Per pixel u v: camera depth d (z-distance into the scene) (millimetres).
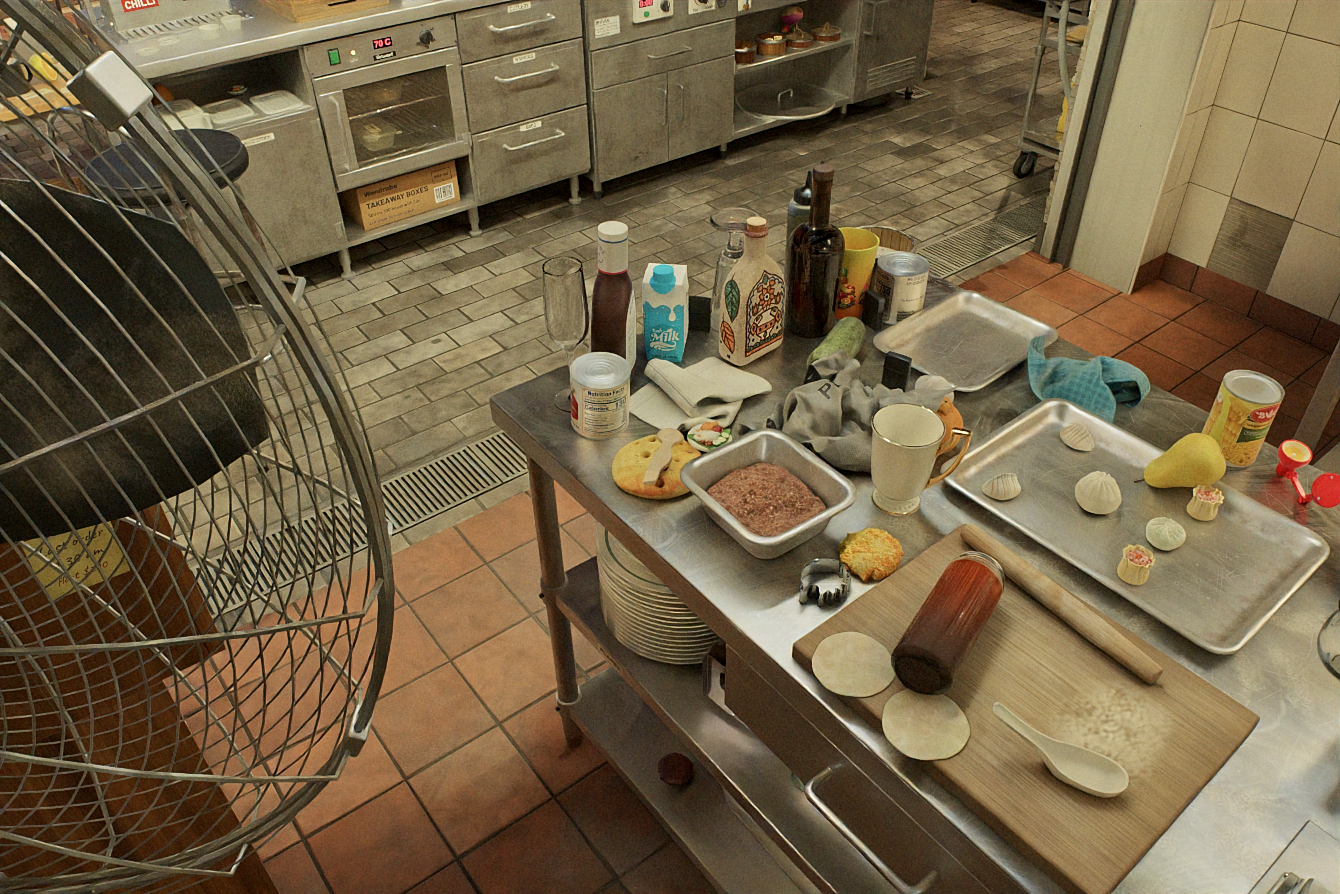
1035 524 1207
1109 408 1382
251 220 2408
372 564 2328
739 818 1645
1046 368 1412
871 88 4445
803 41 4119
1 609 888
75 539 900
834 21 4306
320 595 2251
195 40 2771
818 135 4371
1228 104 2934
